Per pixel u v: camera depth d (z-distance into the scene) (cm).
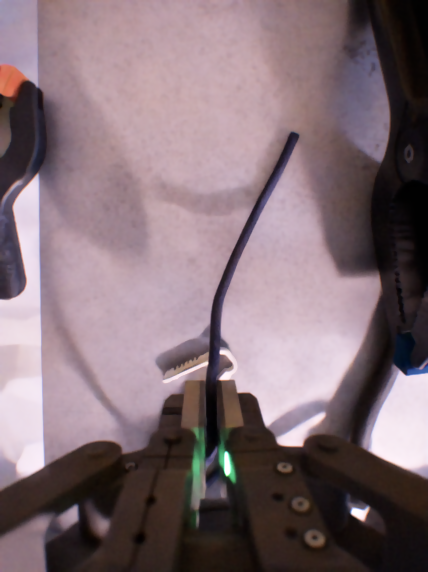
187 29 16.3
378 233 17.1
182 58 16.5
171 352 18.2
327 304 18.2
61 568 8.8
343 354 18.6
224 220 17.5
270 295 18.0
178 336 18.1
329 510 9.5
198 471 10.5
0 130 16.5
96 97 16.5
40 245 17.2
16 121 15.0
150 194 17.2
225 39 16.5
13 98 15.0
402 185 14.9
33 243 17.2
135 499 7.4
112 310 17.8
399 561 8.0
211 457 13.8
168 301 17.8
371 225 17.8
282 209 17.5
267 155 17.2
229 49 16.5
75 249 17.3
